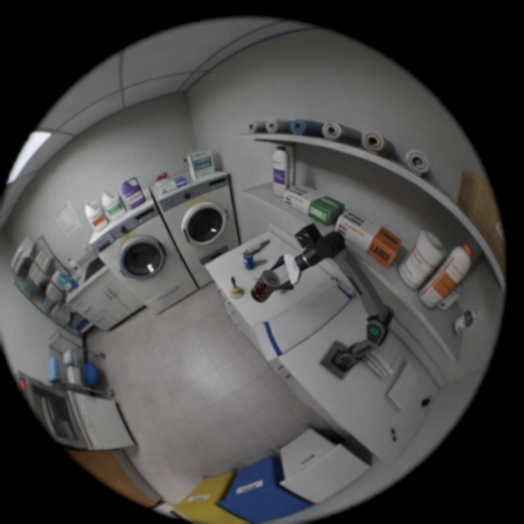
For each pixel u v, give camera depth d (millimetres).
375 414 389
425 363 425
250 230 1652
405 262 355
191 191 1235
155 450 718
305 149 634
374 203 514
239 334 1666
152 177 1482
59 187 661
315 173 687
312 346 704
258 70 376
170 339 1656
